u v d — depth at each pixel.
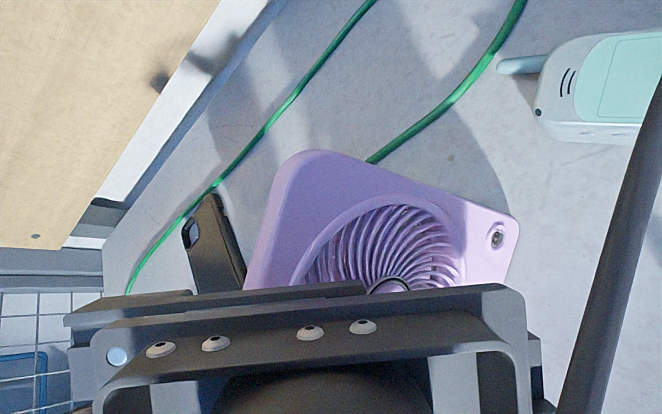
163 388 0.087
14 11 0.289
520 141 0.201
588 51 0.166
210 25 0.427
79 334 0.106
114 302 0.110
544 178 0.190
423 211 0.159
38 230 0.516
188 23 0.342
